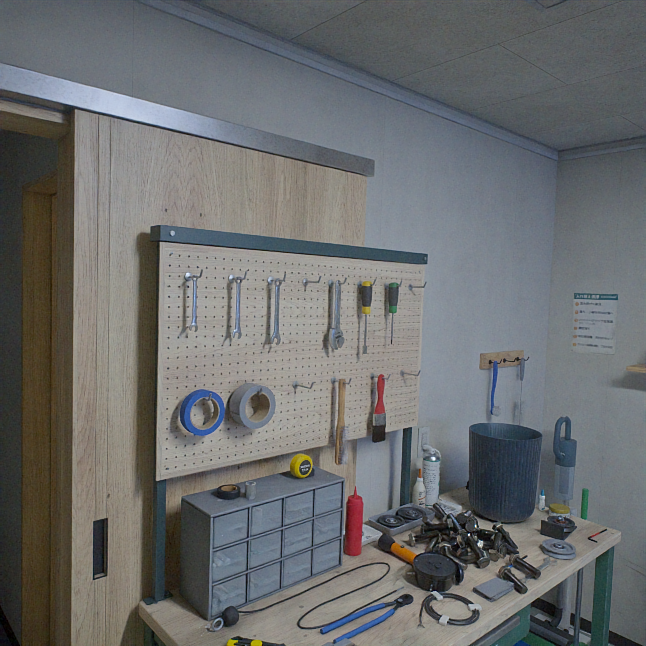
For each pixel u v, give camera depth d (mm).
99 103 1273
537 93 2043
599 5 1418
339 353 1728
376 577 1551
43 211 2296
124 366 1361
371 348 1822
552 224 2836
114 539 1373
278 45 1656
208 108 1518
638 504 2563
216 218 1501
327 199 1758
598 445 2695
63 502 1422
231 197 1528
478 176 2378
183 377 1380
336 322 1659
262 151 1590
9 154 2435
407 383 1955
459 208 2304
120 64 1355
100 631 1365
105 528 1363
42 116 1242
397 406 1928
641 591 2559
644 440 2540
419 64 1820
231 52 1554
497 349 2569
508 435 2121
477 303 2437
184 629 1287
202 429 1366
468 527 1787
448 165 2236
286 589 1473
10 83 1153
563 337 2817
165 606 1377
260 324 1523
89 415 1313
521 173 2606
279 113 1675
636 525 2571
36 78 1184
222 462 1472
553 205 2829
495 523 1782
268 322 1541
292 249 1568
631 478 2584
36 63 1234
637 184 2548
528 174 2648
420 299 1972
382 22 1545
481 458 1945
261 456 1555
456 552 1684
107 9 1326
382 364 1863
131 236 1351
